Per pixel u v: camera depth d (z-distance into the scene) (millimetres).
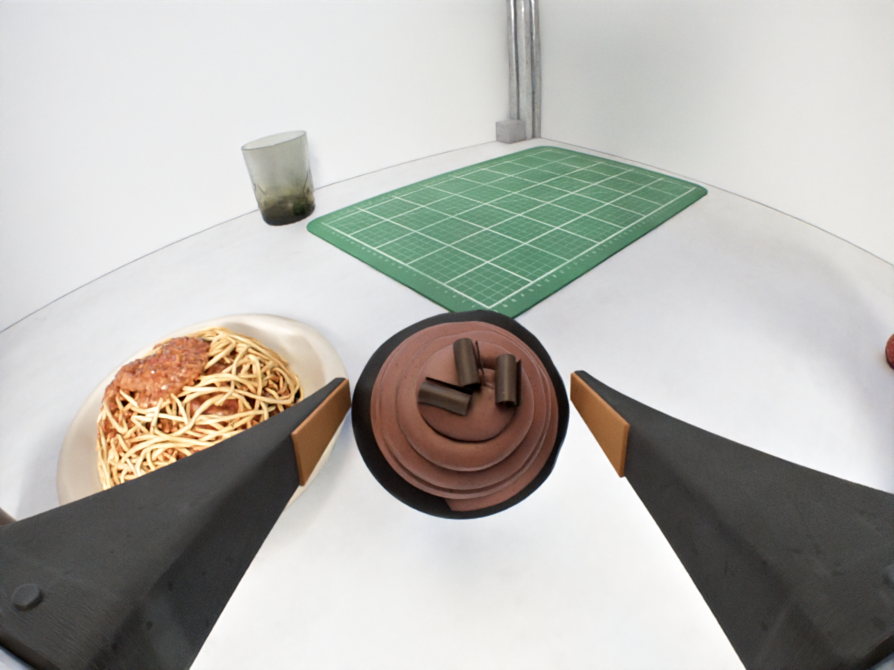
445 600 166
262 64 470
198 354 225
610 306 326
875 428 200
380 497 210
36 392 284
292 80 506
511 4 622
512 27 648
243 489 65
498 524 194
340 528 196
